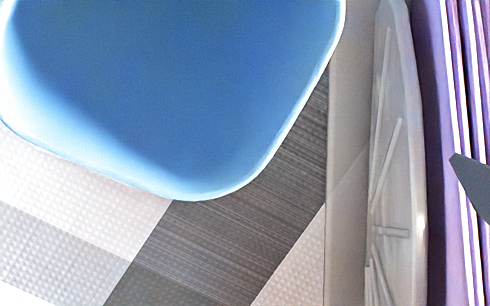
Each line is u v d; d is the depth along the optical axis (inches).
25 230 15.50
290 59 11.08
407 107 12.63
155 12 13.55
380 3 13.91
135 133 11.45
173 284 15.99
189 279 15.97
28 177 15.18
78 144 10.85
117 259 15.77
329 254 15.71
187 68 12.61
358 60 14.57
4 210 15.36
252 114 11.40
